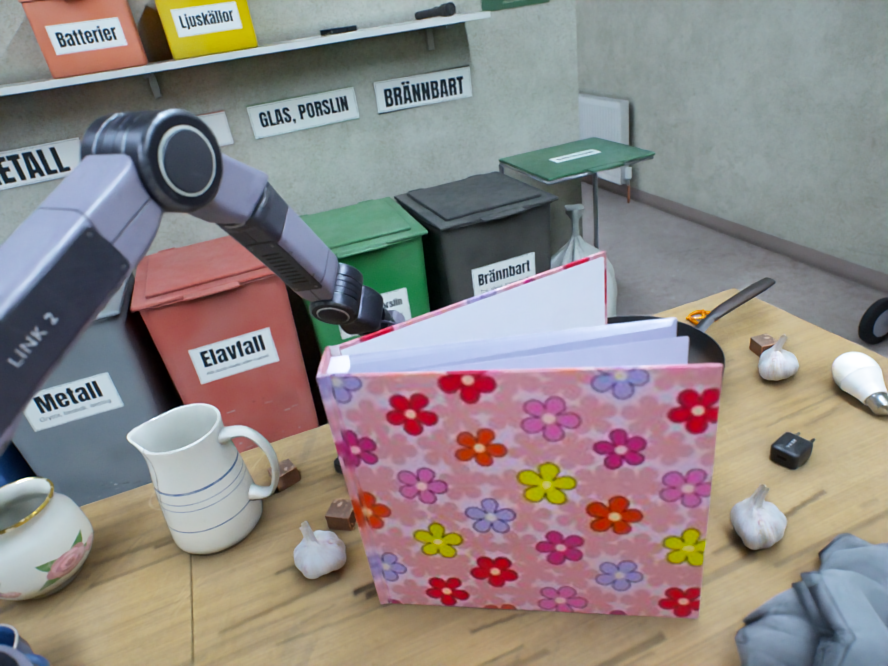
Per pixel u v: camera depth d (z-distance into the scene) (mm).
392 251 2010
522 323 674
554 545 597
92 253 426
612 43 4132
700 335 1011
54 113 2000
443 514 598
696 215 3862
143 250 463
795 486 753
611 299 2589
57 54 1764
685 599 606
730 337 1063
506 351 553
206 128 495
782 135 3110
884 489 732
